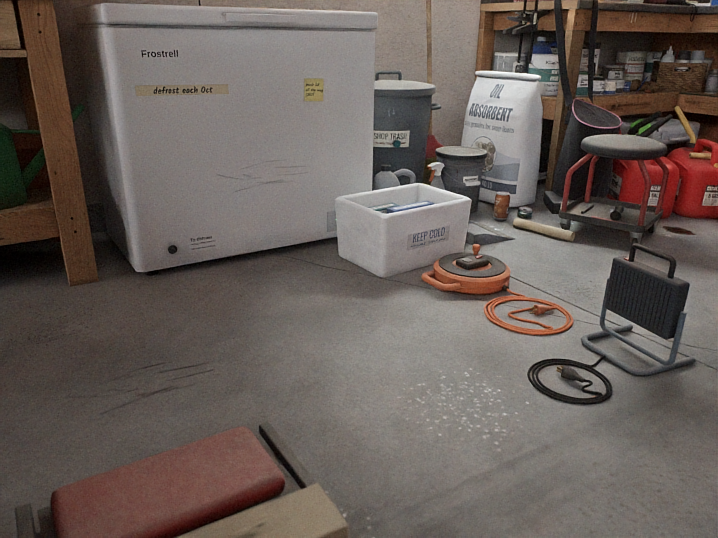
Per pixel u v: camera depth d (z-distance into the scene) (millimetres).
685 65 3234
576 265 2173
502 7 2990
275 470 961
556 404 1354
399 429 1261
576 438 1241
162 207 1934
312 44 2027
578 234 2511
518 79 2746
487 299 1885
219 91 1910
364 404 1344
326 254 2245
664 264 2195
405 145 2588
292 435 1238
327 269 2104
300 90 2058
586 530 1011
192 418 1287
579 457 1185
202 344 1591
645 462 1174
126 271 2062
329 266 2131
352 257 2151
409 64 3000
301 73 2040
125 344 1585
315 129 2138
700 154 2754
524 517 1036
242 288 1939
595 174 2697
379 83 2554
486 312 1779
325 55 2066
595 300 1888
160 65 1791
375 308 1812
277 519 769
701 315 1797
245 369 1476
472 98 2921
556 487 1106
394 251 2016
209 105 1908
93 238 2381
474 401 1361
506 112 2745
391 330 1680
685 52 3228
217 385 1408
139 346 1576
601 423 1290
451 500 1072
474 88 2936
